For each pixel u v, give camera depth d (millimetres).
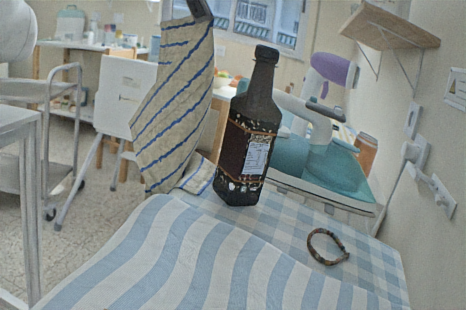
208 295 312
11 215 1968
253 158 399
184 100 399
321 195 510
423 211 418
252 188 426
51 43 2489
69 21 2518
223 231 394
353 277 348
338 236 417
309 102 464
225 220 417
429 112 429
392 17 395
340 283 336
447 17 298
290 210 457
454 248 285
